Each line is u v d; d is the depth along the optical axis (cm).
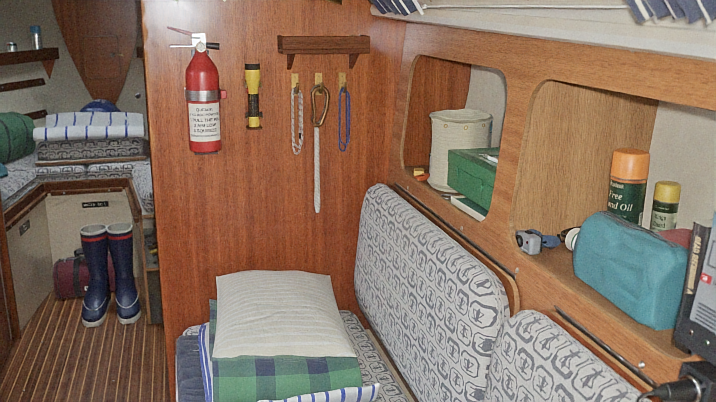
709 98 79.5
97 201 317.4
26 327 277.7
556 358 95.1
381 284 165.9
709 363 76.5
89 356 255.2
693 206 123.4
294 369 147.2
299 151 184.1
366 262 178.5
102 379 239.4
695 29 79.5
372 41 182.9
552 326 100.6
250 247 189.4
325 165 188.7
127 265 293.4
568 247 125.3
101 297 287.1
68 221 316.3
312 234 193.2
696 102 81.5
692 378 73.9
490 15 123.3
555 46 112.2
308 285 173.7
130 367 247.8
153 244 299.0
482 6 116.7
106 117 355.2
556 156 128.3
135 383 237.2
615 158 119.8
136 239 302.2
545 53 115.1
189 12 168.9
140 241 276.4
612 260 102.2
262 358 147.5
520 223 130.2
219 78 175.1
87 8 406.3
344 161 189.9
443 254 134.9
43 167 311.1
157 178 177.7
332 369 149.8
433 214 159.7
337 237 195.4
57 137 310.0
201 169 180.1
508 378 105.4
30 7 385.1
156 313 300.6
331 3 177.4
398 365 155.6
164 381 238.8
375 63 184.7
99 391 231.8
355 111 186.8
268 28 174.9
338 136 185.4
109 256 312.1
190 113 168.1
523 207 129.4
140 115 364.4
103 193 317.1
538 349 99.1
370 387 142.4
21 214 274.9
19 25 375.4
